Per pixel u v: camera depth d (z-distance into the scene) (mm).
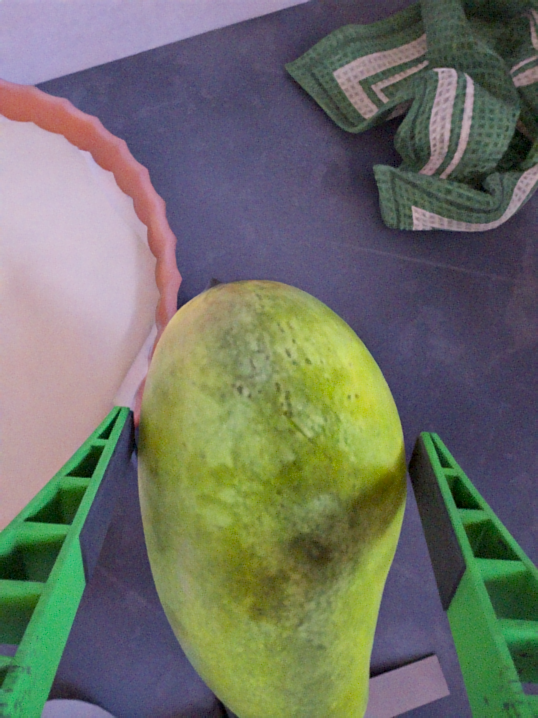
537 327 306
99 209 292
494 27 380
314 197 338
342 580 140
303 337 132
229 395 127
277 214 334
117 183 299
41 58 363
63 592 104
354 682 159
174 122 359
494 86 316
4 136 310
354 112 357
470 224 305
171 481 135
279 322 132
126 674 249
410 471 152
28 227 288
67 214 291
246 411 126
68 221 290
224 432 127
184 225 331
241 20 395
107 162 298
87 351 264
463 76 299
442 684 244
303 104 363
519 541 267
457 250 324
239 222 332
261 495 128
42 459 246
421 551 266
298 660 145
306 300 141
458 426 287
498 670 95
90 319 270
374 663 249
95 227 288
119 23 363
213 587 136
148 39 381
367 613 153
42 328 268
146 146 352
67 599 106
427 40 347
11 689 83
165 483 136
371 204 336
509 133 298
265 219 332
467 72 329
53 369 261
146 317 271
